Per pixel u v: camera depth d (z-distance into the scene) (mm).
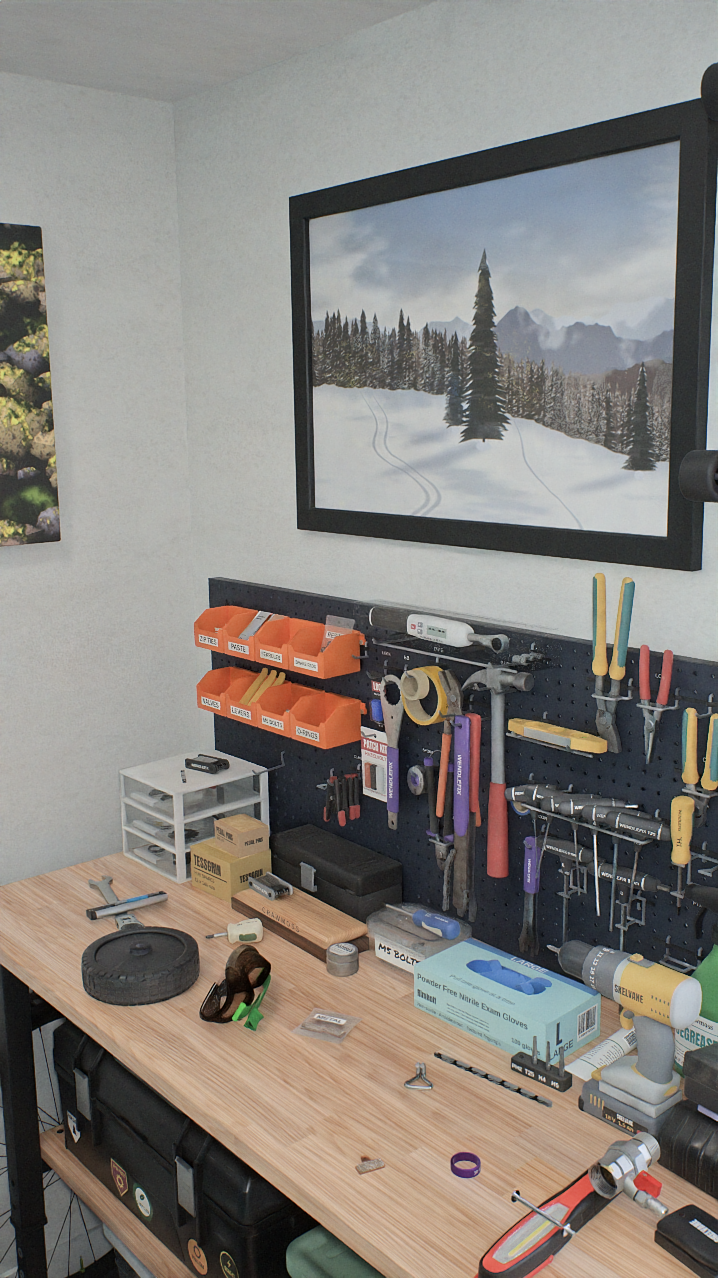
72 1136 2184
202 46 1965
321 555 2152
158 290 2353
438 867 1975
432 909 2001
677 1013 1336
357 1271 1627
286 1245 1790
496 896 1878
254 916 2002
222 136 2211
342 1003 1725
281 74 2057
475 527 1812
